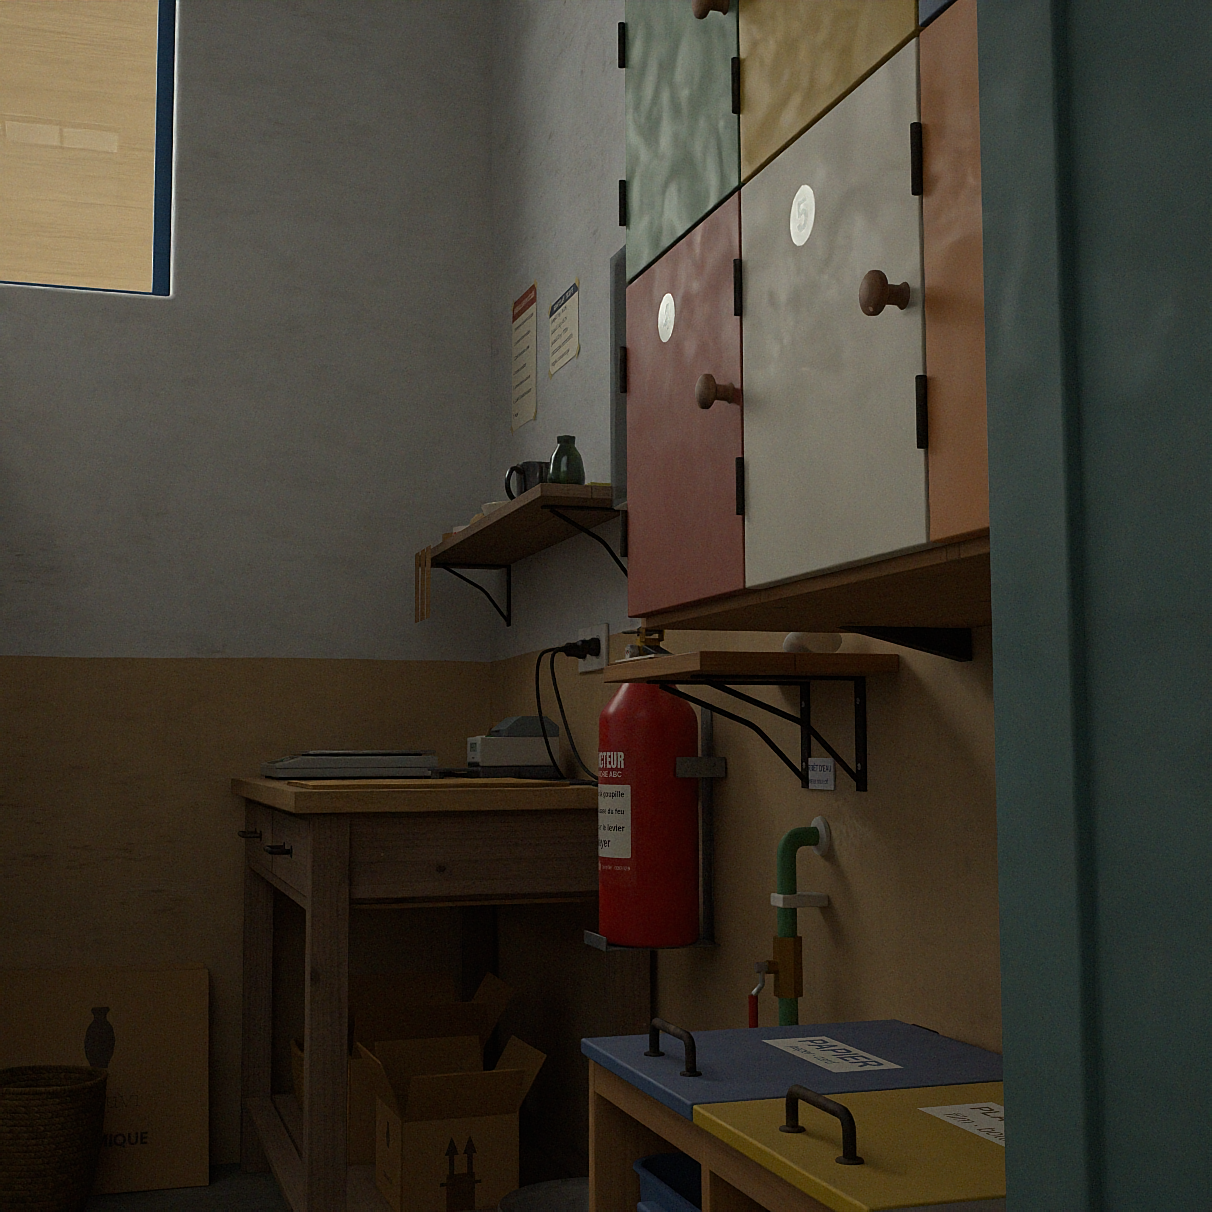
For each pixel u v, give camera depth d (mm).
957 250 1055
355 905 2553
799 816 2126
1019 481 680
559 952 3200
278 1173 2856
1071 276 657
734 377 1423
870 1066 1487
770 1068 1482
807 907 2096
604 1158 1630
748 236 1399
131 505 3602
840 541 1211
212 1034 3559
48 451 3558
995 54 706
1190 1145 575
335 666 3711
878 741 1916
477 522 3092
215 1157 3539
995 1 707
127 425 3614
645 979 2627
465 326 3875
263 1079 3488
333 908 2483
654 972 2658
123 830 3538
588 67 3149
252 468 3691
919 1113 1298
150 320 3649
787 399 1311
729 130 1448
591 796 2604
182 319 3671
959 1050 1566
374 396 3792
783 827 2175
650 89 1663
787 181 1322
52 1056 3364
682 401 1549
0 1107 3047
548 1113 3249
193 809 3587
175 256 3682
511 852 2596
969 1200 1055
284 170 3773
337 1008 2472
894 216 1140
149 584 3599
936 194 1083
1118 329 627
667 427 1589
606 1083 1594
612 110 2992
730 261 1438
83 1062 3377
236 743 3628
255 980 3500
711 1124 1291
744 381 1400
